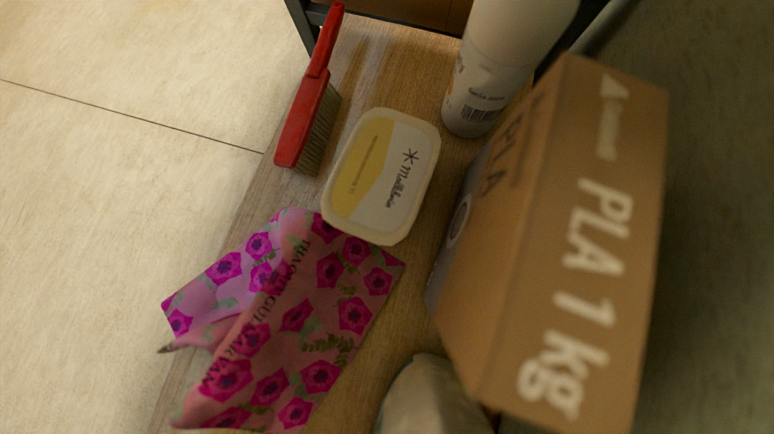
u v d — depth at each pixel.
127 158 0.545
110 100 0.587
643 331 0.098
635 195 0.115
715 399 0.133
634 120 0.126
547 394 0.092
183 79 0.606
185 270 0.482
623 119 0.126
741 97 0.161
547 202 0.113
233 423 0.218
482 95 0.252
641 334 0.098
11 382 0.413
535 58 0.201
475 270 0.145
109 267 0.479
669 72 0.228
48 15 0.671
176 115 0.577
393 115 0.275
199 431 0.251
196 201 0.521
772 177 0.135
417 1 0.423
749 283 0.134
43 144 0.551
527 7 0.161
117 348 0.439
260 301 0.222
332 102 0.342
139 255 0.487
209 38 0.643
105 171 0.535
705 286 0.157
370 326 0.285
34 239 0.489
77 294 0.462
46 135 0.558
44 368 0.423
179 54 0.627
